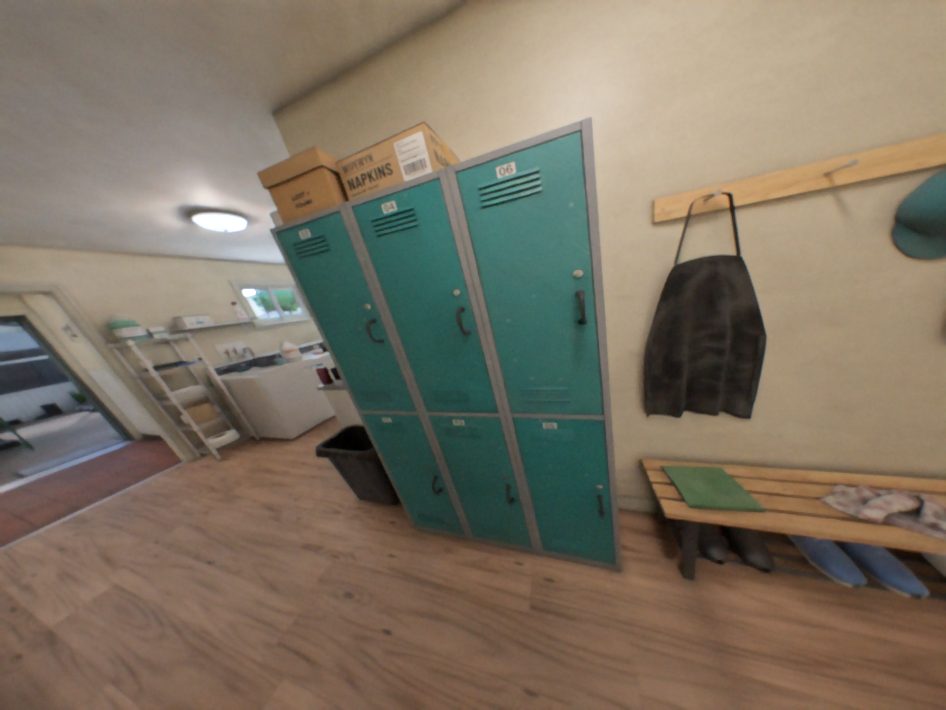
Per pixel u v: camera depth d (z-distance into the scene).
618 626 0.825
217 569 1.233
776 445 0.919
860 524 0.707
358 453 1.282
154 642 0.970
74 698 0.845
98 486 2.157
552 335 0.667
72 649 0.987
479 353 0.754
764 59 0.586
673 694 0.678
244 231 2.059
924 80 0.538
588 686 0.712
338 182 0.744
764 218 0.691
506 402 0.797
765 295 0.757
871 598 0.803
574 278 0.597
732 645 0.748
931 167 0.577
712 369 0.833
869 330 0.722
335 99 0.879
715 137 0.657
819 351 0.773
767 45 0.577
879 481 0.823
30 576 1.352
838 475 0.865
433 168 0.637
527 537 1.040
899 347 0.718
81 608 1.141
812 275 0.710
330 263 0.778
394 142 0.640
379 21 0.706
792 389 0.834
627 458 1.121
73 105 0.816
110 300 2.039
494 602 0.938
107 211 1.465
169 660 0.908
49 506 1.970
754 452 0.951
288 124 0.960
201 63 0.747
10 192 1.182
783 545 0.984
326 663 0.839
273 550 1.292
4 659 0.987
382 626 0.916
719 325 0.774
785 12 0.553
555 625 0.850
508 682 0.741
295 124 0.953
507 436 0.852
